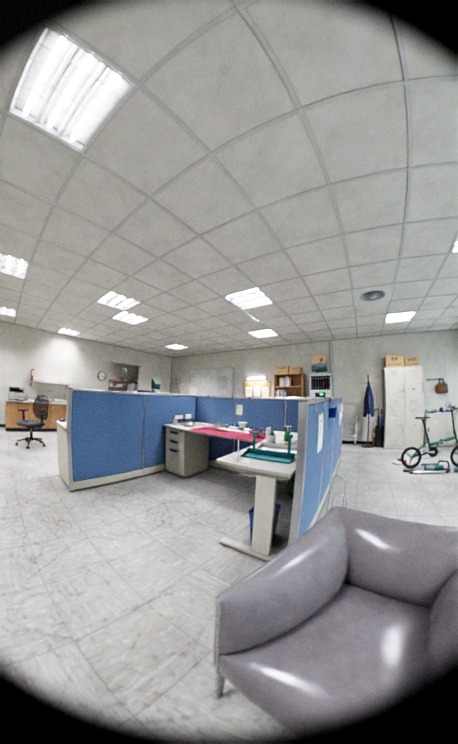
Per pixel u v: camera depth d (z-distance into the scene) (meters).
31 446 2.925
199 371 7.706
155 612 0.664
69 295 2.890
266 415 2.918
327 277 2.386
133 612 0.634
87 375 5.752
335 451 2.635
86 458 2.056
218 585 0.920
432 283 2.021
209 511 1.895
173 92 0.582
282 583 0.400
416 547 0.405
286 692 0.147
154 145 0.898
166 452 2.998
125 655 0.371
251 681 0.197
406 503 1.560
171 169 1.093
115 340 5.935
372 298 2.683
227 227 1.696
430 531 0.421
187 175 1.153
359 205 1.247
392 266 1.914
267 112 0.696
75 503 1.628
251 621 0.317
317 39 0.265
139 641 0.464
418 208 1.077
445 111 0.337
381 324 3.778
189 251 2.052
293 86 0.528
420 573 0.333
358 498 1.925
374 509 1.622
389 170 0.870
